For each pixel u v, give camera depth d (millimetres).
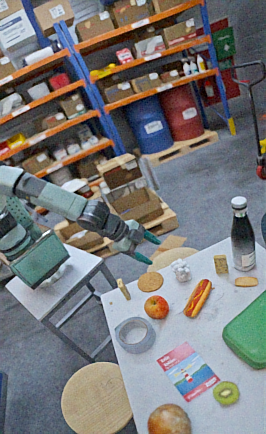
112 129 3132
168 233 2193
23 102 3010
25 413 1284
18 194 631
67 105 2919
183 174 2995
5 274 2422
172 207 2500
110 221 669
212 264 806
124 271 2027
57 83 2778
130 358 651
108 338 1330
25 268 1016
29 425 1211
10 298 2334
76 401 835
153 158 3460
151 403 522
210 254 846
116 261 2171
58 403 1279
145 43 2610
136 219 2172
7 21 2243
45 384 1420
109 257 2255
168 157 3579
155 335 675
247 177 2388
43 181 636
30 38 2444
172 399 511
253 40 3201
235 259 717
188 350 599
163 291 803
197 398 490
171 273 853
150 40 2594
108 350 1480
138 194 2391
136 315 768
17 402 1365
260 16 2921
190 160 3255
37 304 1060
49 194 627
